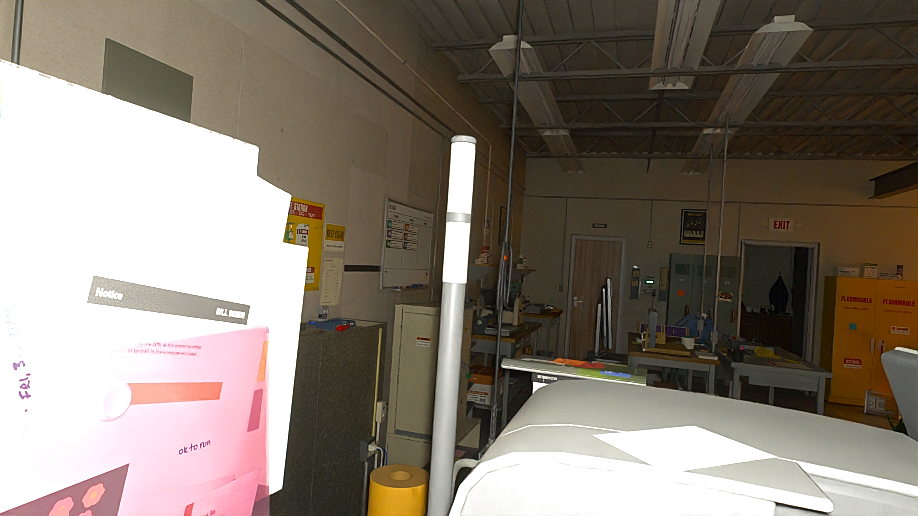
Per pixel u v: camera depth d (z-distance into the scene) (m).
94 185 0.362
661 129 6.815
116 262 0.381
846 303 6.931
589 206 8.353
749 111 4.736
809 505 0.458
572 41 4.179
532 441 0.565
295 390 2.328
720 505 0.479
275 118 2.570
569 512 0.517
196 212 0.448
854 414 6.474
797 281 8.175
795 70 3.730
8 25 1.465
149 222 0.405
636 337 5.262
